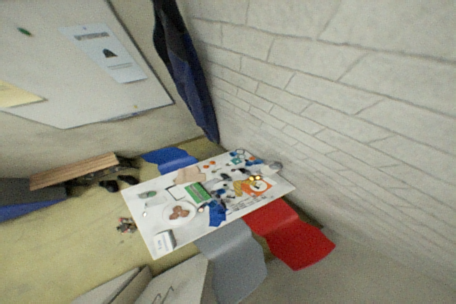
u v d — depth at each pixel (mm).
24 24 444
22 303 999
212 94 773
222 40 414
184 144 1982
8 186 1103
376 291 613
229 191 881
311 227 834
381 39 197
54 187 1380
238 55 414
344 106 305
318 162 537
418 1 157
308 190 833
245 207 817
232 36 377
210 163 981
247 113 648
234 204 818
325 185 636
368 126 300
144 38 611
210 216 780
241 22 328
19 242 1238
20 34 460
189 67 494
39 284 1062
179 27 411
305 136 475
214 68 560
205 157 1828
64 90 679
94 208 1422
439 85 191
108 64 645
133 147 1518
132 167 1598
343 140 375
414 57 188
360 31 205
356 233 805
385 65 213
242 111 669
